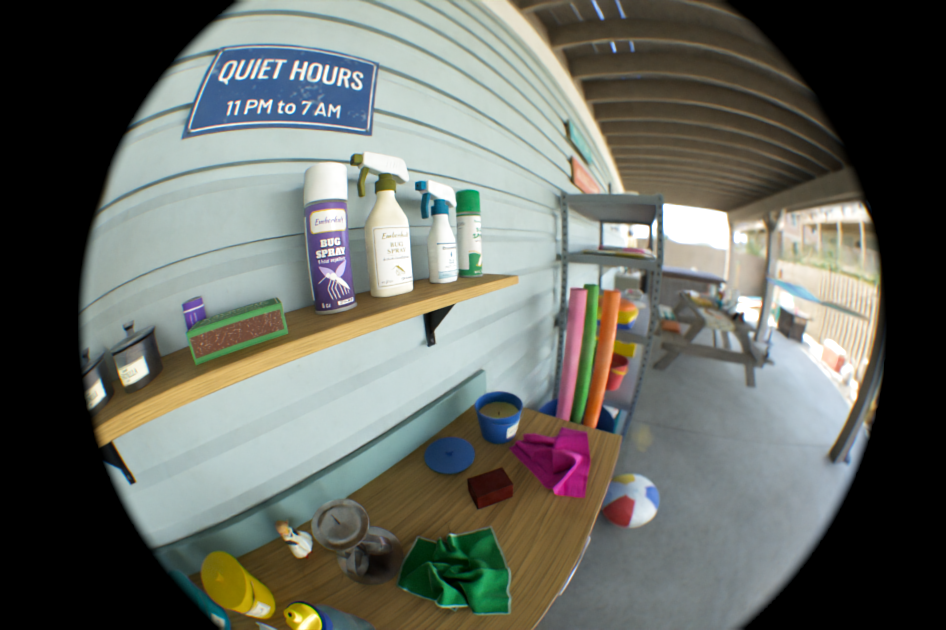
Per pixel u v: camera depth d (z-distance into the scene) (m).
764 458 0.817
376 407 0.474
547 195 1.029
